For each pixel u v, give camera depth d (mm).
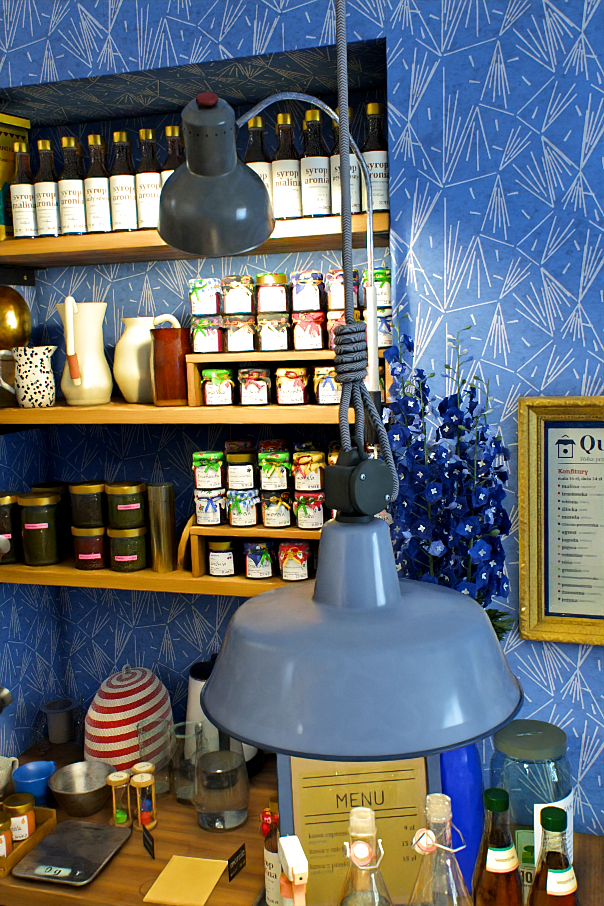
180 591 1763
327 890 1370
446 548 1340
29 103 1861
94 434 2151
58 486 2007
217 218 1334
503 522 1390
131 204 1708
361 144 1866
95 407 1816
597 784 1573
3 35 1725
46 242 1748
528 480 1513
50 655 2218
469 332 1534
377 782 1382
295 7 1550
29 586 2135
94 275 2094
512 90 1462
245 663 841
